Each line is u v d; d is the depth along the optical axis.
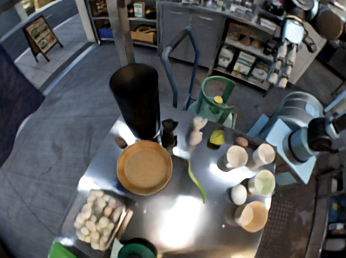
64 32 2.653
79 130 1.356
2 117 0.095
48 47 1.898
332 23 0.170
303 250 0.752
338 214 0.693
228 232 0.305
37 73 1.853
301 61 1.410
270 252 0.815
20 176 1.026
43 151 1.206
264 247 0.851
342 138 1.425
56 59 2.026
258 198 0.348
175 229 0.311
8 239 0.611
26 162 1.116
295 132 0.640
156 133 0.427
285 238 0.861
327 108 0.732
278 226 0.938
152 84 0.345
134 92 0.379
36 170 1.094
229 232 0.305
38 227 0.811
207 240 0.296
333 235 0.595
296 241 0.825
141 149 0.408
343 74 2.271
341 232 0.515
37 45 1.653
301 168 0.622
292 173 0.646
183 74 1.794
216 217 0.327
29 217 0.836
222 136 0.395
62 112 1.458
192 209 0.338
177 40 0.516
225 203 0.345
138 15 1.534
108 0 0.197
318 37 1.018
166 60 0.481
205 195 0.353
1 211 0.753
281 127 0.752
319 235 0.702
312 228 0.836
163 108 0.487
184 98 1.598
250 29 1.459
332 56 2.206
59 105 1.507
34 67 1.960
